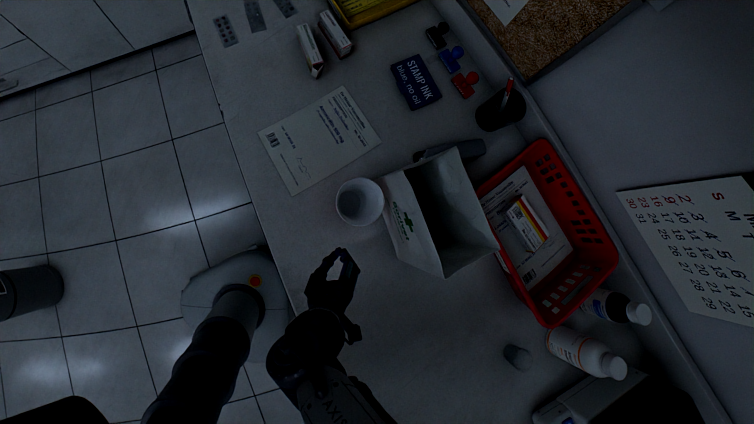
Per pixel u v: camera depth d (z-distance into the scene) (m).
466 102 0.604
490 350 0.325
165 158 1.451
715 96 0.195
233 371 0.430
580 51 0.387
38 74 1.554
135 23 1.515
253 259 0.960
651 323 0.242
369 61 0.695
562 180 0.421
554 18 0.419
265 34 0.768
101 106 1.639
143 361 0.901
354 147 0.592
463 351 0.335
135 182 1.390
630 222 0.305
